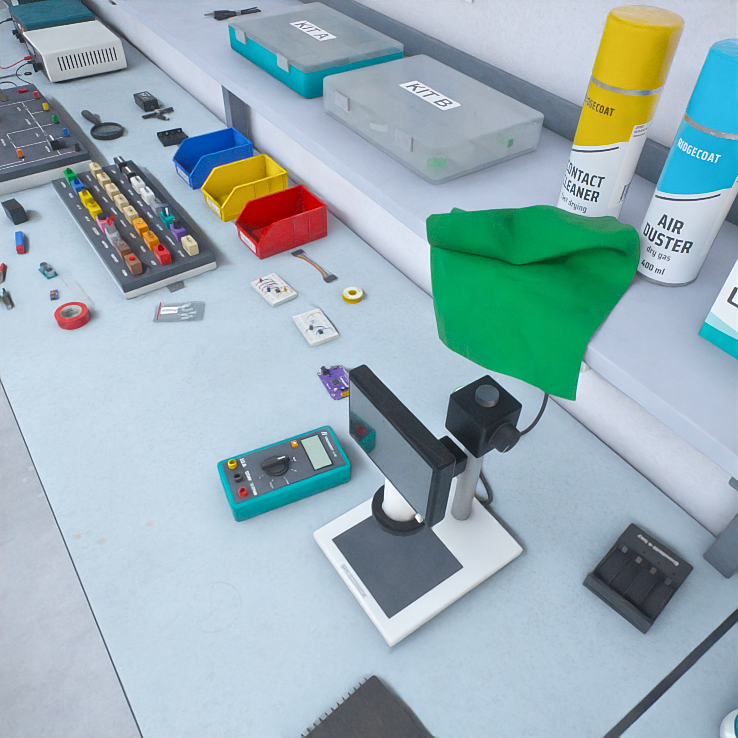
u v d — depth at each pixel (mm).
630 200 703
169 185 1518
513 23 830
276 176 1414
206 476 931
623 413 948
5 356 1097
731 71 465
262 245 1293
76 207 1373
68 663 1596
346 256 1331
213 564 834
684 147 518
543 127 830
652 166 723
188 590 808
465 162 756
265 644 762
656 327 551
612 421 974
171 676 734
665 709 722
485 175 735
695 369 515
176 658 748
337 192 1407
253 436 986
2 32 2234
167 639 764
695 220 543
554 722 710
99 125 1712
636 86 542
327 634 773
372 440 662
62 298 1211
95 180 1456
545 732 702
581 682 741
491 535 847
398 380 1079
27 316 1172
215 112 1816
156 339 1136
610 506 912
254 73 935
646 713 719
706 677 748
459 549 831
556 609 802
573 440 996
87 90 1899
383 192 702
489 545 837
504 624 787
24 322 1160
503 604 805
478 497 917
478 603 805
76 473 929
